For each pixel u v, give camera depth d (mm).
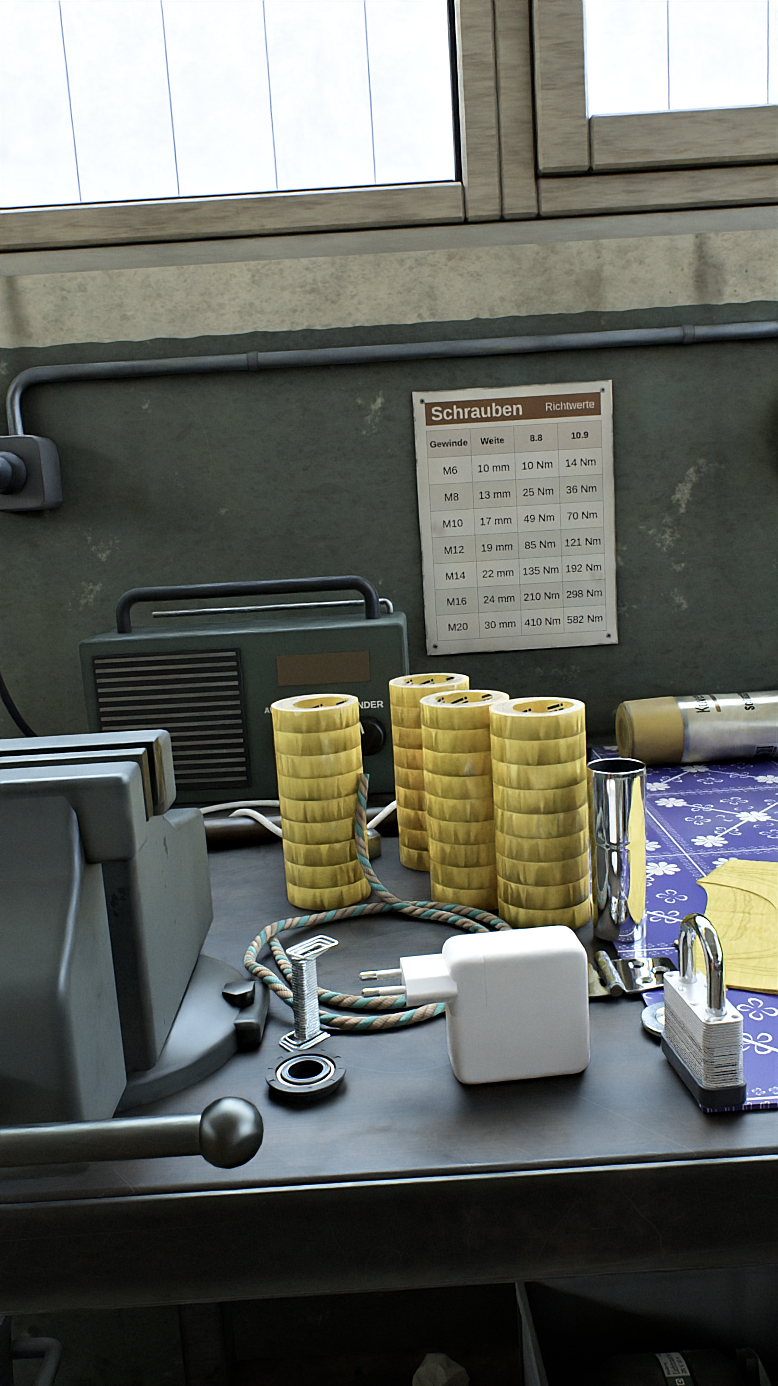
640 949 595
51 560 1111
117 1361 1286
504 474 1098
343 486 1102
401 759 747
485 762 656
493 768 638
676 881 695
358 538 1112
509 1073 470
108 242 1125
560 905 629
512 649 1131
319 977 592
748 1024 505
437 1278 418
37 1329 1276
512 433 1090
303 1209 412
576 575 1118
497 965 460
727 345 1082
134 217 1117
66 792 376
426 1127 443
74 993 359
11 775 386
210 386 1082
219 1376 1148
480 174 1114
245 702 949
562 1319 1077
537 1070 471
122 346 1073
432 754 665
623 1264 419
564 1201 413
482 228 1133
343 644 935
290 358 1060
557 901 628
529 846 624
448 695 699
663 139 1097
